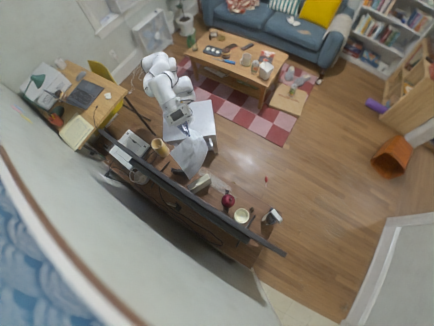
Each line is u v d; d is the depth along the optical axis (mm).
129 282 319
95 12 1623
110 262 339
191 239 1131
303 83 2064
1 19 891
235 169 1793
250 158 1820
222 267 911
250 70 1665
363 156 1733
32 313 124
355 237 1479
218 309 430
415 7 1316
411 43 1564
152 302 304
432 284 750
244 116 1983
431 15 1222
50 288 169
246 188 1722
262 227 1111
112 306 215
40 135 821
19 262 164
